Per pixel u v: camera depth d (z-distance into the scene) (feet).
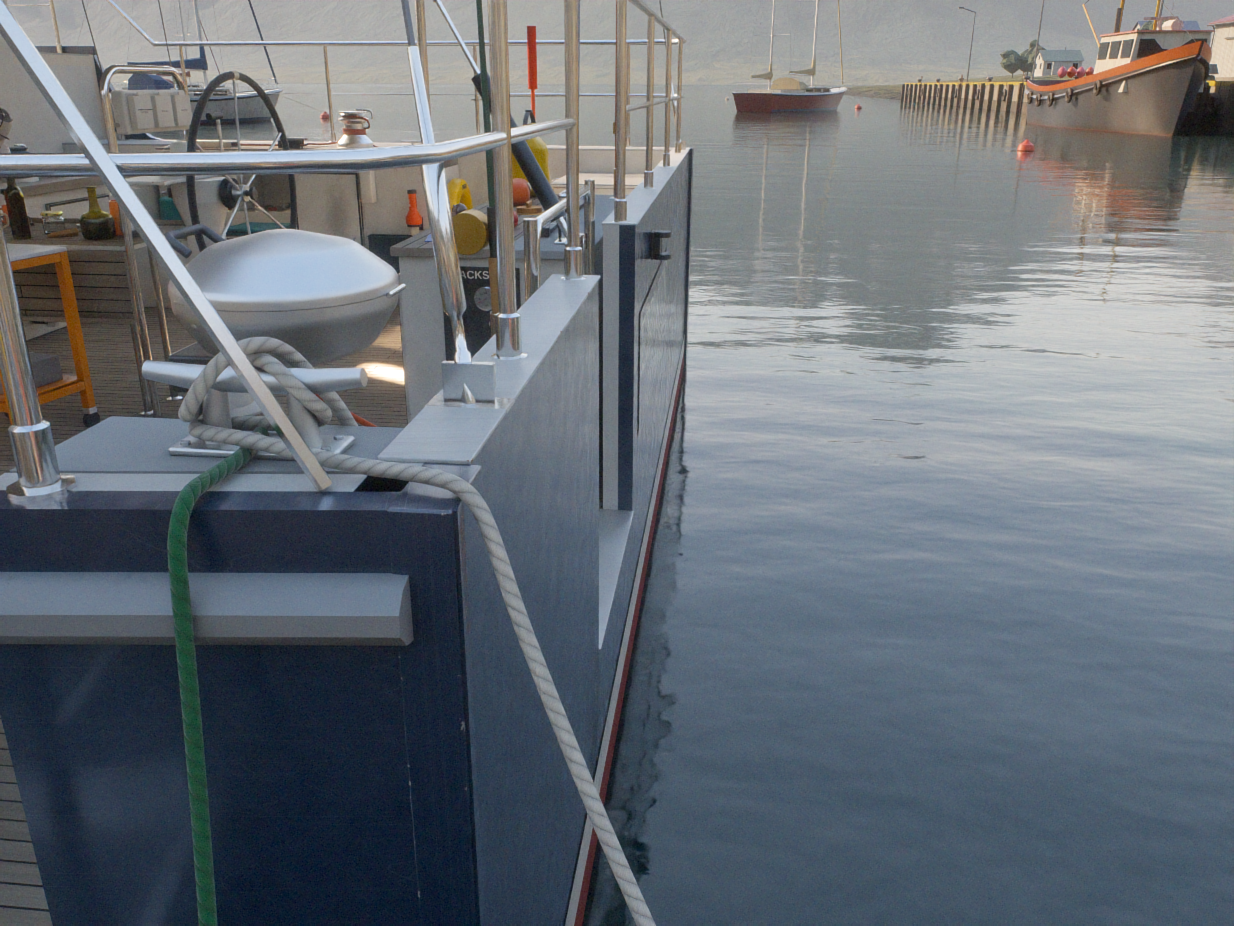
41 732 3.671
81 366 13.498
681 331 22.090
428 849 3.844
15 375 3.340
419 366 11.192
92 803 3.782
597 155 22.061
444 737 3.652
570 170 6.967
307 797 3.771
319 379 3.735
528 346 5.374
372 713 3.639
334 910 3.963
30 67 3.013
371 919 3.978
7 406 12.582
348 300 5.256
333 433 4.091
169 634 3.367
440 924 3.971
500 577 3.415
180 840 3.843
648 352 12.452
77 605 3.353
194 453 3.820
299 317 5.142
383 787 3.754
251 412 14.393
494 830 4.240
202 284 5.161
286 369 3.706
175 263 3.228
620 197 10.132
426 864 3.871
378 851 3.860
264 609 3.348
